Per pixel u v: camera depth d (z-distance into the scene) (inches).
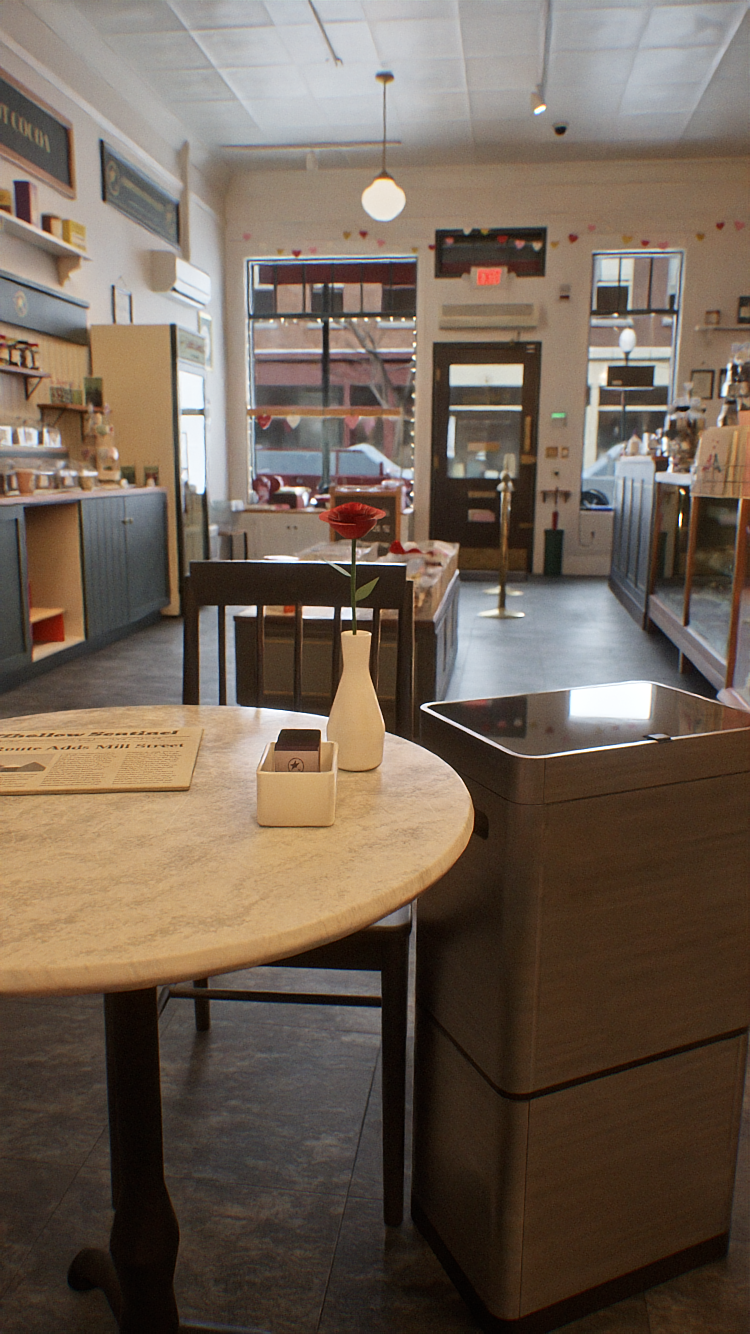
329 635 144.71
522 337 349.54
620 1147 45.99
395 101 277.47
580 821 41.19
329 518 34.85
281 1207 53.90
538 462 357.52
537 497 360.07
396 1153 51.77
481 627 244.77
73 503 194.83
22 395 211.07
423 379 357.30
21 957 23.22
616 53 243.97
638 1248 47.88
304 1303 47.76
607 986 43.66
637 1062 45.42
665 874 43.86
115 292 260.48
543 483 359.37
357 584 63.89
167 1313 38.93
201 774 36.89
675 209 334.19
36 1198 54.39
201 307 315.79
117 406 245.37
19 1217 53.01
